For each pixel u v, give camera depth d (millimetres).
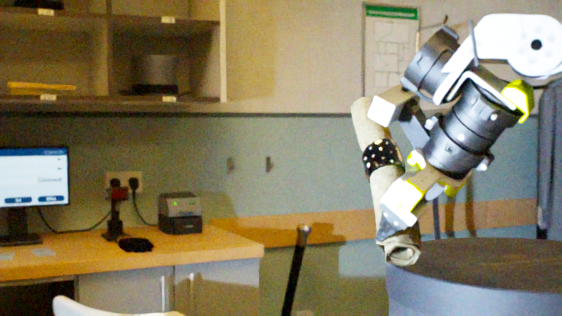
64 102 2452
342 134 3161
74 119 2640
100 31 2392
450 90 728
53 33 2564
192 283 2202
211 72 2566
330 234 3139
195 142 2856
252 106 2959
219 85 2495
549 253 965
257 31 2950
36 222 2600
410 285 847
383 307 3313
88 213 2682
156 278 2194
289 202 3062
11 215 2410
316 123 3099
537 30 652
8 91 2507
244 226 2951
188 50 2794
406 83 721
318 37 3080
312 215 3092
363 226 3214
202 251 2236
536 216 3520
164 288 2162
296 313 3075
